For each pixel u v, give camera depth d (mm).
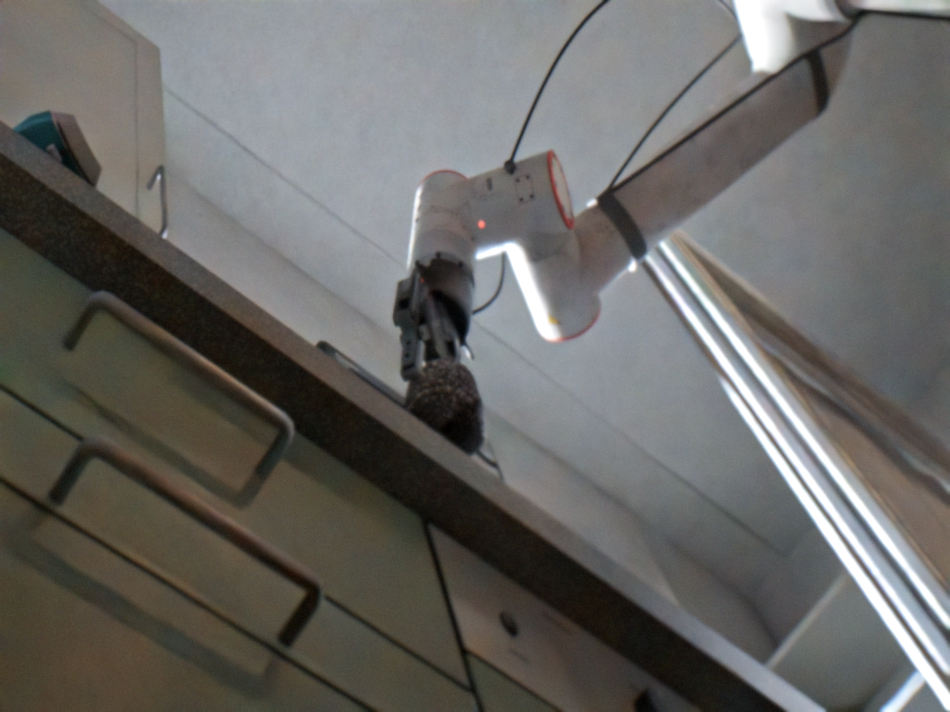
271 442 799
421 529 852
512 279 2839
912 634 1086
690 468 3048
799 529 3136
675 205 1310
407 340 1131
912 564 1041
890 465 1608
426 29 2632
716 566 3151
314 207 2740
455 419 1081
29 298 730
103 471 649
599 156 2760
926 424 2983
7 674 498
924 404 3013
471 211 1289
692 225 2835
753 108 1329
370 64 2646
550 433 2981
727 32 2692
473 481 873
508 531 879
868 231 2879
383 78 2658
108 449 595
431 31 2634
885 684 2752
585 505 2879
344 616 701
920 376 3020
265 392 827
